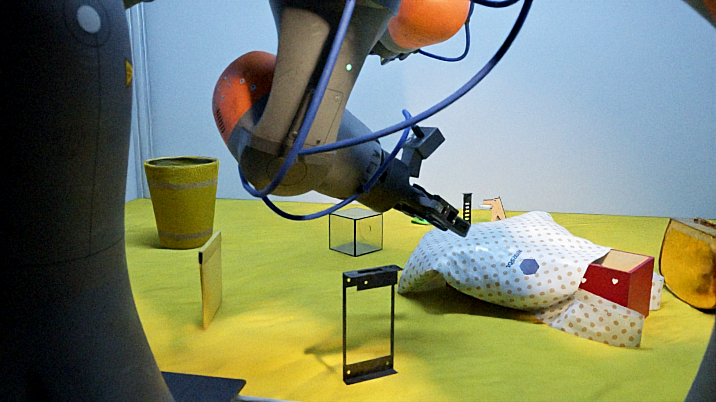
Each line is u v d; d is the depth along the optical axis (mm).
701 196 1491
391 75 1575
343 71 601
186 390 632
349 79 611
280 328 851
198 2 1633
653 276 963
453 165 1590
